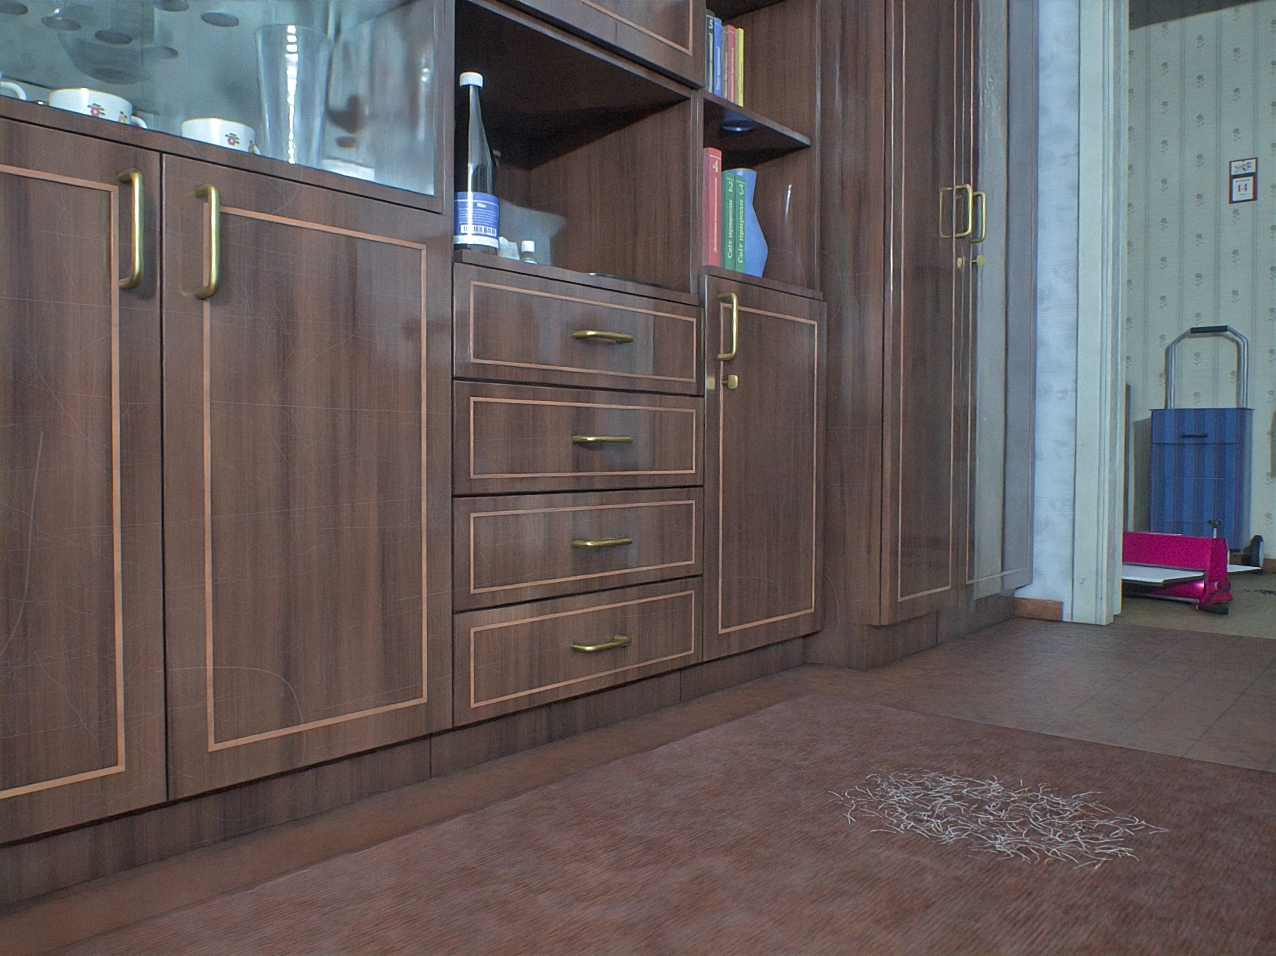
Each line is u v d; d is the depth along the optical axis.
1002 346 2.583
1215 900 1.028
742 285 1.909
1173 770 1.457
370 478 1.284
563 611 1.560
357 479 1.269
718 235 2.005
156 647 1.079
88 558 1.023
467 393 1.403
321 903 1.022
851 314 2.155
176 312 1.087
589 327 1.589
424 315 1.341
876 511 2.128
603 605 1.630
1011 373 2.637
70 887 1.059
